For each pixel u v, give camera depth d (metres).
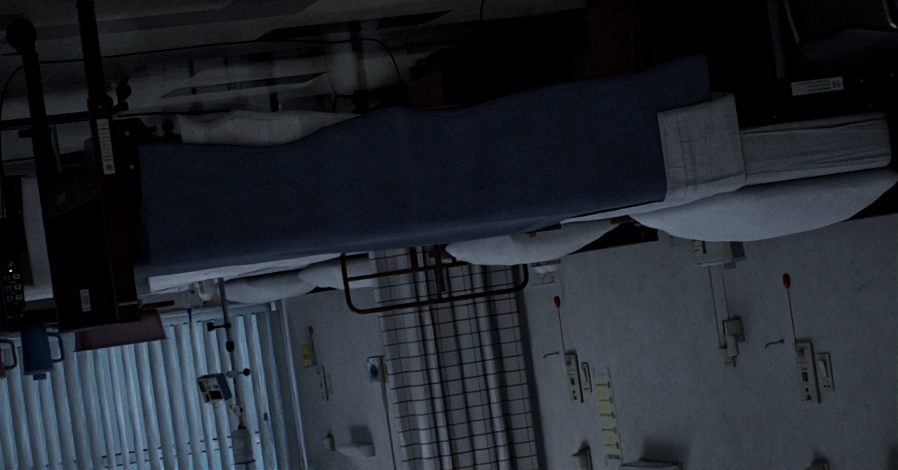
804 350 7.266
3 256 7.297
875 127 6.239
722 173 6.066
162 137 5.890
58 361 8.408
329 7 7.130
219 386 10.955
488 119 5.865
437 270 8.738
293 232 5.705
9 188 7.344
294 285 11.702
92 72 5.584
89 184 5.721
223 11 6.868
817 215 6.315
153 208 5.591
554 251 8.132
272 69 8.721
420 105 9.146
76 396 12.820
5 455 12.650
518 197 5.886
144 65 7.979
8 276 7.294
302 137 5.735
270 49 8.044
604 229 8.120
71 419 12.772
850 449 7.090
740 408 7.780
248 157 5.672
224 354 13.079
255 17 7.115
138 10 6.583
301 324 12.911
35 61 6.434
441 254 9.114
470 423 9.485
